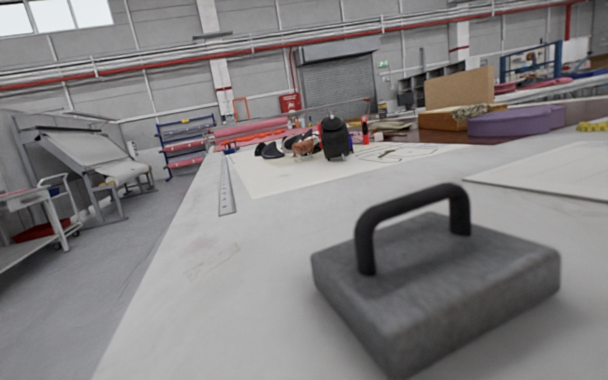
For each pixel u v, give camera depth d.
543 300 0.135
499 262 0.128
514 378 0.103
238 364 0.134
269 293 0.185
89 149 3.664
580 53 6.180
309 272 0.201
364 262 0.137
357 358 0.124
